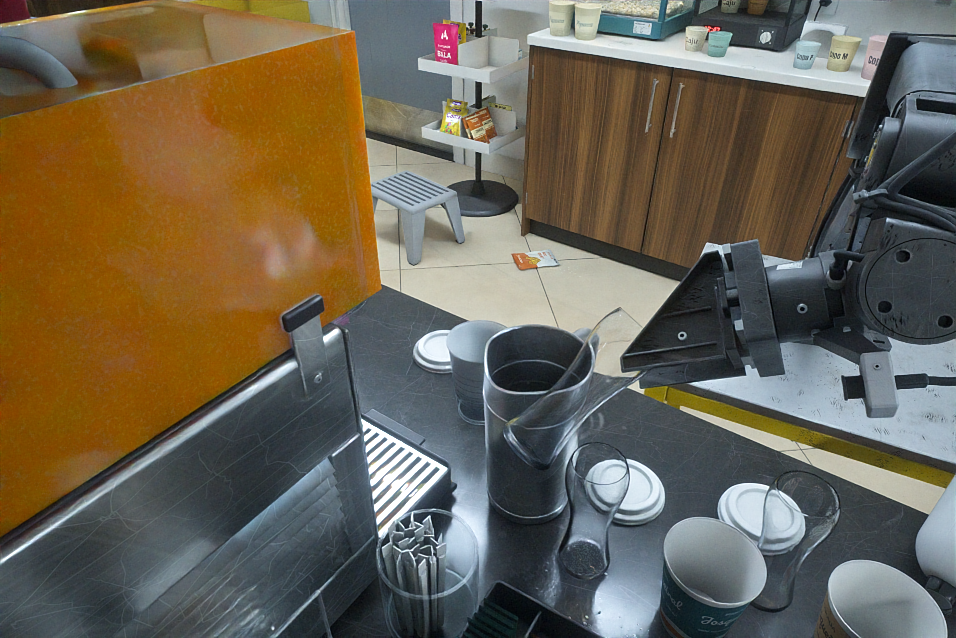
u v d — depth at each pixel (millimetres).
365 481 510
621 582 598
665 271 2724
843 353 427
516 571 607
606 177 2617
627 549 626
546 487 614
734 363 466
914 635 498
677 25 2465
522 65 2907
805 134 2105
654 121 2384
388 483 638
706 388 817
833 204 677
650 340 463
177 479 349
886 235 342
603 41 2403
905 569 608
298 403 410
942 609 538
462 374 717
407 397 805
